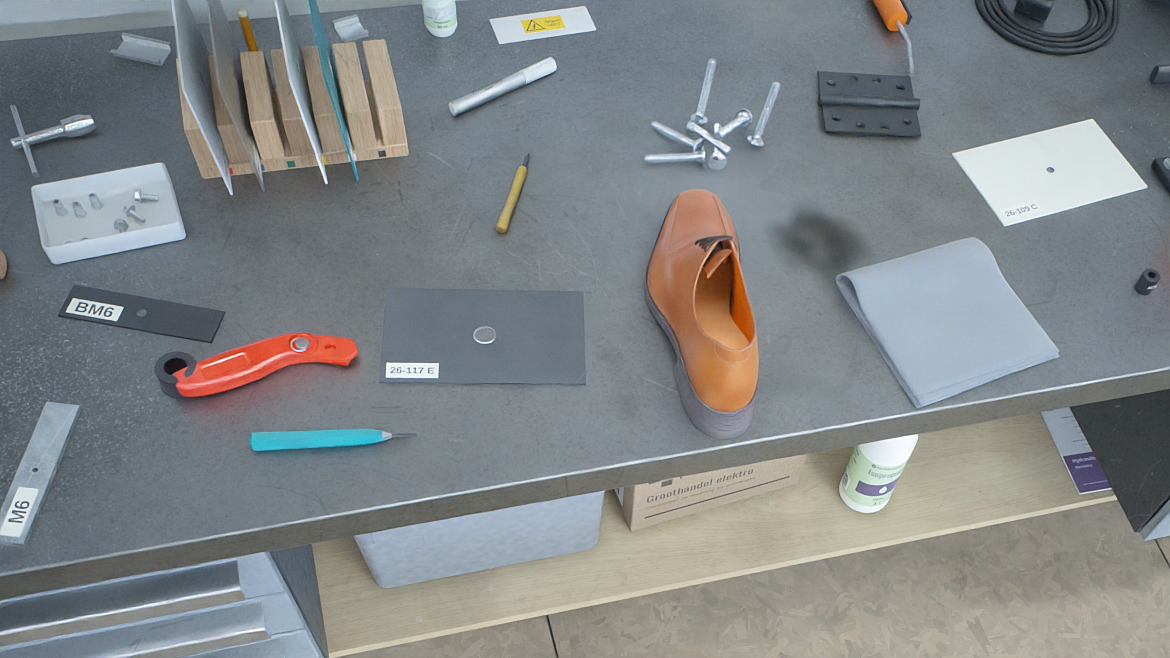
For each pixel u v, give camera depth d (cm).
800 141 120.8
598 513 160.5
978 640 196.2
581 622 190.2
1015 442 187.9
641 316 107.5
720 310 106.6
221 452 96.1
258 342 99.3
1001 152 122.8
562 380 102.9
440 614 163.2
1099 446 169.8
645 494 163.9
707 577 170.4
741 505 176.9
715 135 116.2
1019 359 108.7
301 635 119.8
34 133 109.1
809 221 115.4
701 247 101.2
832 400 105.1
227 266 105.4
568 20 126.1
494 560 164.8
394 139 111.9
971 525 179.9
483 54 122.2
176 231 105.1
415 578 163.2
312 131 106.8
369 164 113.1
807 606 195.9
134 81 115.2
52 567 90.0
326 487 95.5
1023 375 108.8
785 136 121.0
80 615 99.2
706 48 126.3
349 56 111.3
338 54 111.3
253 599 110.5
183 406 97.8
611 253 110.8
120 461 94.7
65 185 105.8
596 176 115.5
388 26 122.8
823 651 192.2
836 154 120.5
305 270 106.1
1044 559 205.2
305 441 96.0
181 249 105.8
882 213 117.1
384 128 110.4
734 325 104.4
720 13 129.3
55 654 106.5
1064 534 208.2
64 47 116.5
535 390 102.3
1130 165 124.2
